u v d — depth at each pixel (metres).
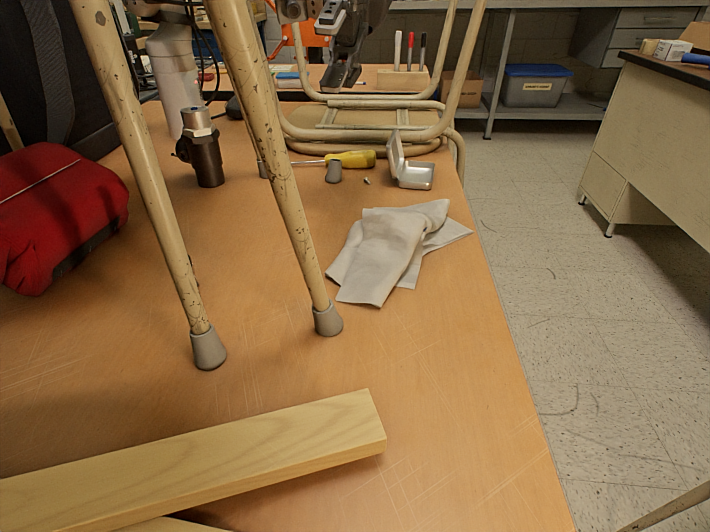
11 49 0.601
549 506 0.271
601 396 1.184
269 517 0.268
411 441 0.310
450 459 0.298
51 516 0.236
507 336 0.397
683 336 1.372
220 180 0.692
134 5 0.732
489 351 0.382
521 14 3.084
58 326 0.419
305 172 0.737
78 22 0.233
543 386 1.215
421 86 1.153
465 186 2.361
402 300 0.443
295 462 0.260
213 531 0.245
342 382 0.355
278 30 3.324
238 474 0.254
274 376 0.362
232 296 0.453
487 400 0.338
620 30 2.512
